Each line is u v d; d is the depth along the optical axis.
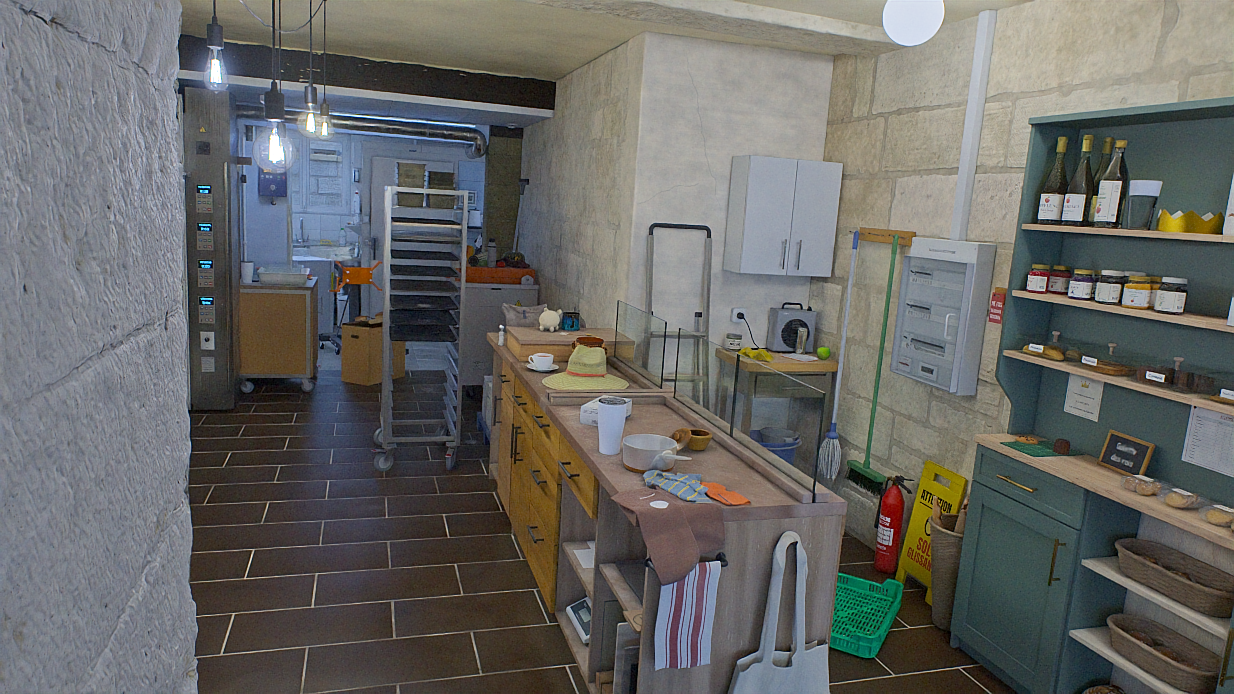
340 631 3.140
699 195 4.573
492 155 7.623
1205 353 2.567
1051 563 2.763
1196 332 2.596
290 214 7.202
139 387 1.053
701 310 4.705
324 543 3.899
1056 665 2.807
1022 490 2.954
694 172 4.539
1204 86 2.597
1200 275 2.585
